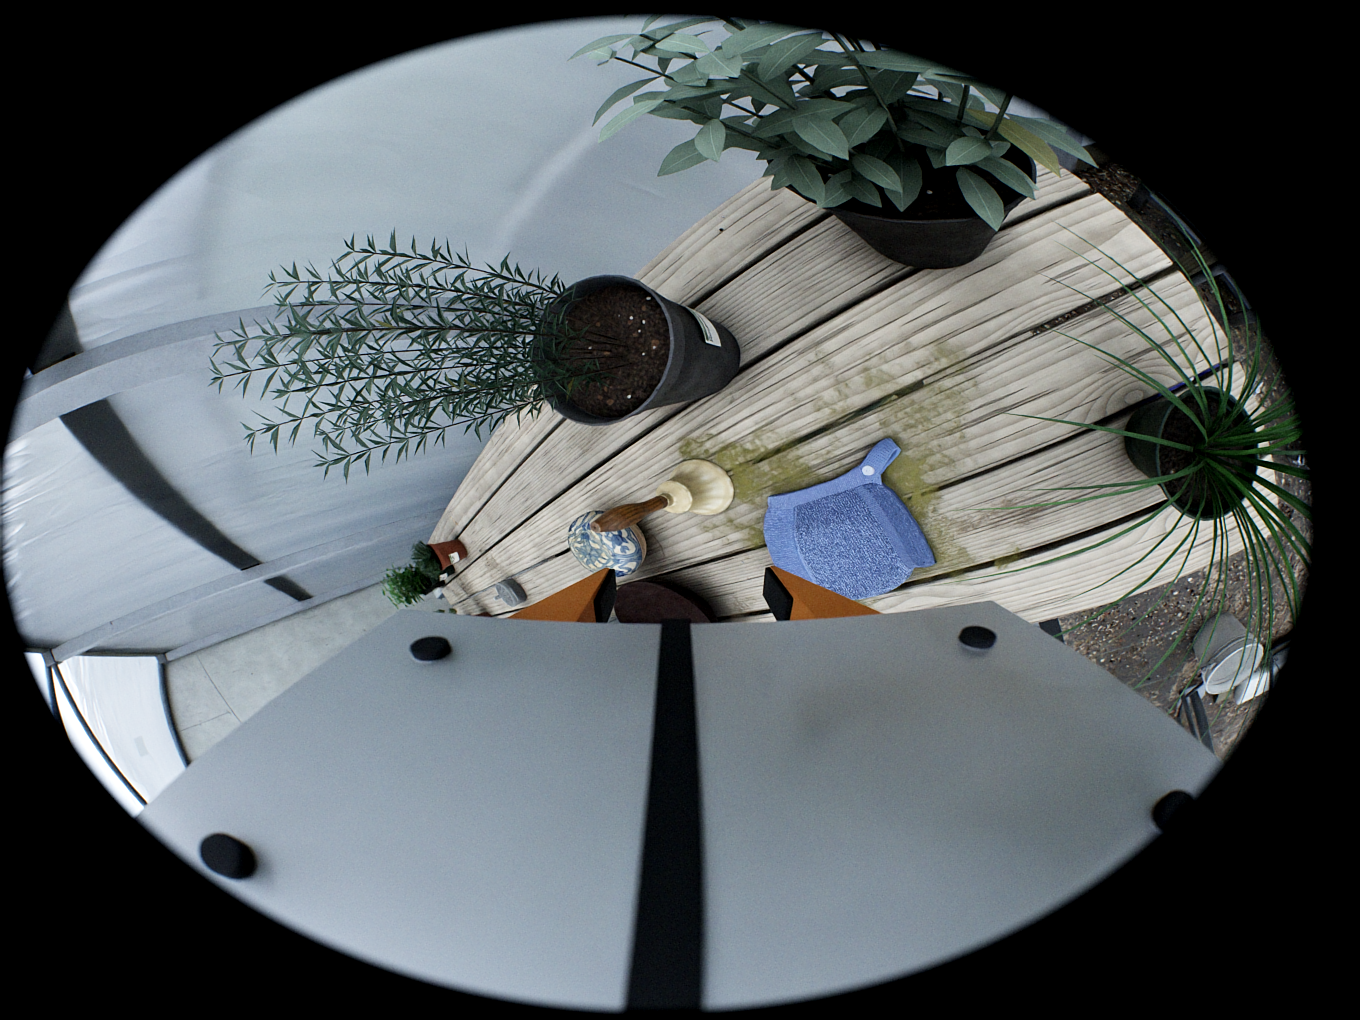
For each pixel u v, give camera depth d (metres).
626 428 0.460
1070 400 0.169
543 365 0.216
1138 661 0.495
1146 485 0.086
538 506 0.660
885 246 0.166
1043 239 0.107
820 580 0.351
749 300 0.297
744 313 0.308
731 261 0.284
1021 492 0.225
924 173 0.081
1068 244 0.094
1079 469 0.183
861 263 0.220
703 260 0.299
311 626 1.672
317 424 0.142
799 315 0.279
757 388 0.338
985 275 0.163
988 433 0.227
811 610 0.095
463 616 0.058
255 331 0.214
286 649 1.490
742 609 0.467
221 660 1.145
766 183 0.210
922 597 0.314
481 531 0.880
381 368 0.132
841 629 0.052
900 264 0.201
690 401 0.398
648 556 0.534
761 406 0.345
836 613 0.091
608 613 0.126
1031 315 0.158
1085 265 0.097
